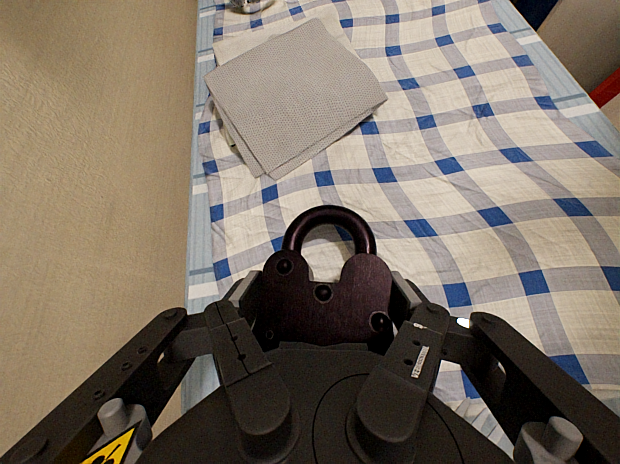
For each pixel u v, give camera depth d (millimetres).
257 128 189
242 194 188
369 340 112
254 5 282
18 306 137
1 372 126
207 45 268
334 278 156
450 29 224
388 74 214
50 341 149
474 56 208
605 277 136
